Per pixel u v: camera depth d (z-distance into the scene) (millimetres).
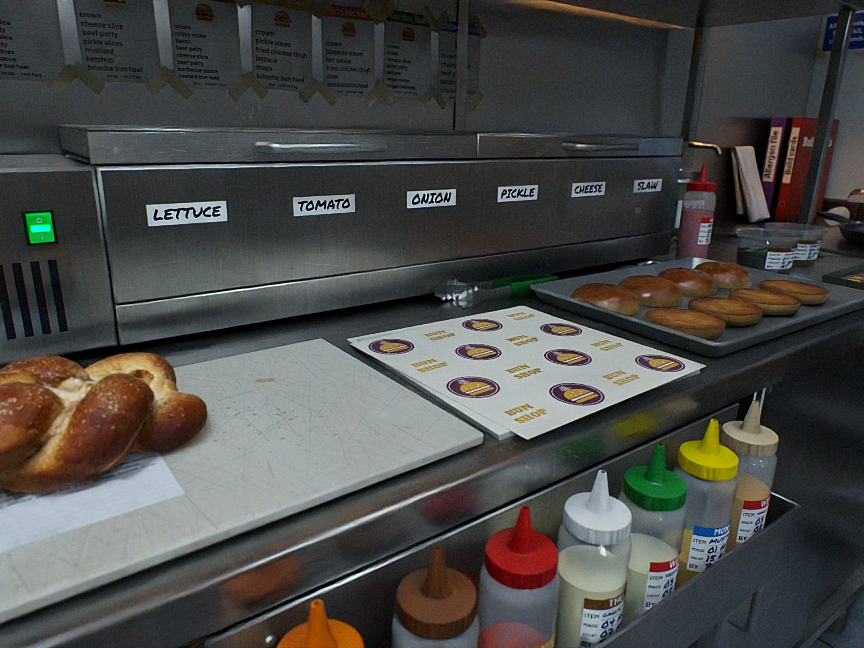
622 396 629
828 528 1172
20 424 405
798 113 2100
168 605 360
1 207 617
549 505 553
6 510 409
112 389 441
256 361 677
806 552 1130
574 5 1342
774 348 799
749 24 1799
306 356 695
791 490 1002
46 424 421
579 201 1121
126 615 347
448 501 480
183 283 742
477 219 989
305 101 1073
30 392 423
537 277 1061
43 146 869
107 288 694
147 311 726
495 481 508
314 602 367
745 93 1878
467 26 1228
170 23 921
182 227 725
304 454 490
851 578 1439
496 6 1260
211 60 968
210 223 743
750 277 1103
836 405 1025
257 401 580
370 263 891
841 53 1334
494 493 511
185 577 375
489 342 778
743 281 1086
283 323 852
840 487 1151
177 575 376
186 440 486
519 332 818
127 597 358
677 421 663
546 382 660
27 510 410
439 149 916
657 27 1566
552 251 1113
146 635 357
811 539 1128
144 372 509
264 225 783
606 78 1503
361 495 462
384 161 866
